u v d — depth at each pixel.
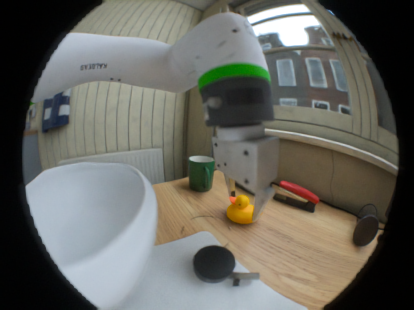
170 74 0.145
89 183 0.140
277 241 0.134
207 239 0.152
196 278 0.079
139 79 0.125
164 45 0.106
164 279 0.068
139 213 0.074
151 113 0.702
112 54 0.058
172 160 0.917
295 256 0.089
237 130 0.119
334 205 0.182
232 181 0.213
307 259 0.071
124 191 0.176
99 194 0.149
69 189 0.085
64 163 0.239
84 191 0.122
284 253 0.104
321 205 0.199
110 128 0.522
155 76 0.135
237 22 0.056
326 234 0.098
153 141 0.770
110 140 0.541
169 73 0.143
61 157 0.238
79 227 0.061
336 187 0.186
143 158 0.671
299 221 0.169
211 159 0.344
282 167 0.369
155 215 0.086
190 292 0.056
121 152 0.581
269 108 0.101
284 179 0.364
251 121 0.099
